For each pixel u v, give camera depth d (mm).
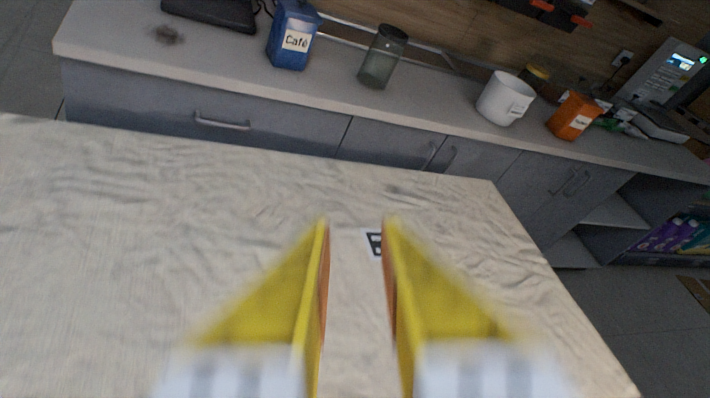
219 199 733
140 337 516
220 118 1026
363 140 1200
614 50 2052
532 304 855
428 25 1699
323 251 115
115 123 967
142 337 517
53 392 443
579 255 2472
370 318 671
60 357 469
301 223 767
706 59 2039
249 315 85
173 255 616
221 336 83
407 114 1154
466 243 920
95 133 734
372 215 865
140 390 475
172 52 916
